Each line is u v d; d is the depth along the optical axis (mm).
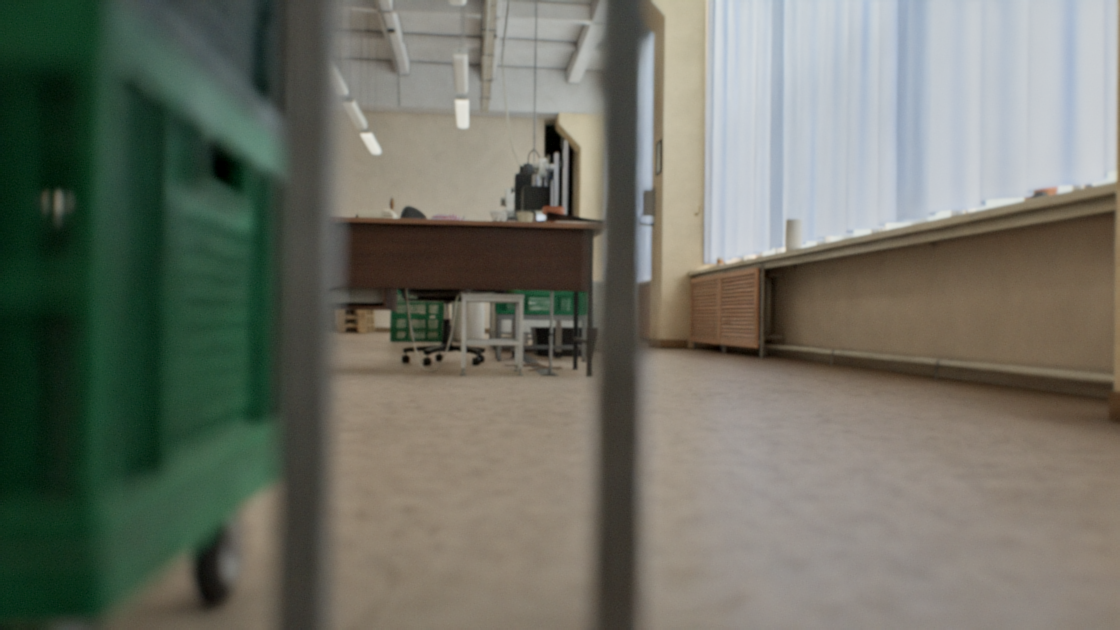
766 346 6206
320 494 451
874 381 3747
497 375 3800
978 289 3821
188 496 522
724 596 792
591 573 486
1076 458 1647
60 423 400
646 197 473
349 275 3674
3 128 399
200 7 546
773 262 5736
